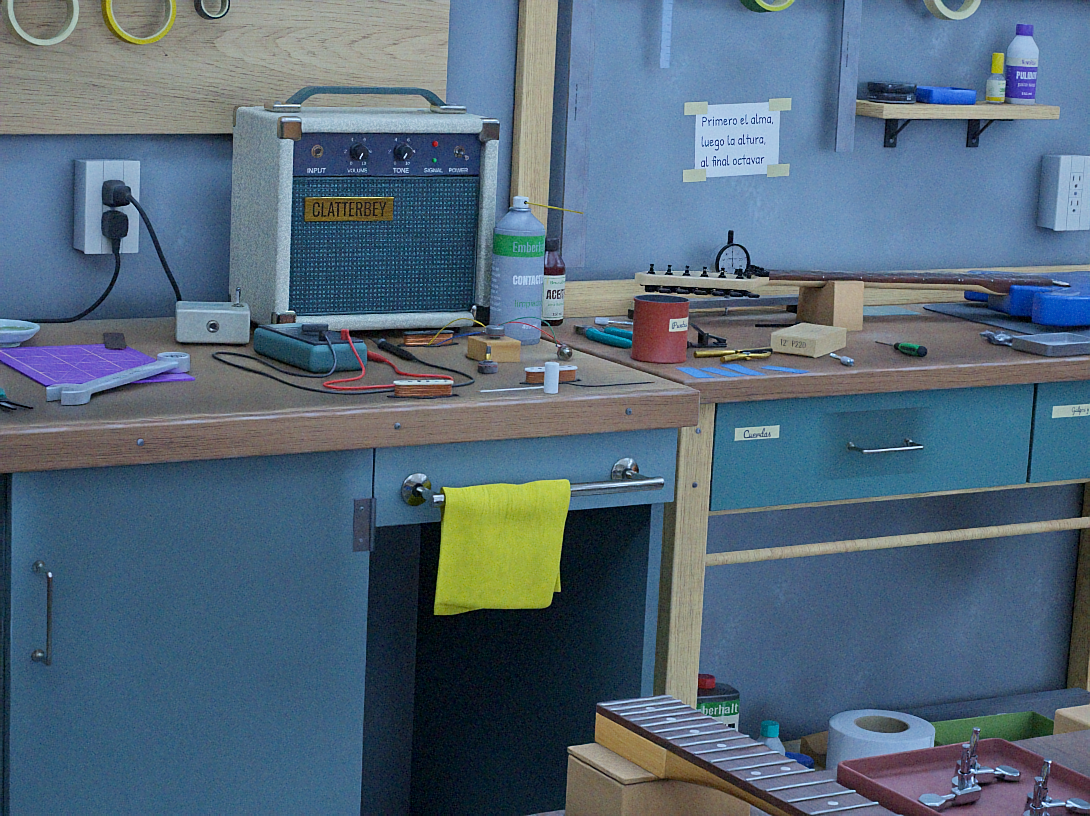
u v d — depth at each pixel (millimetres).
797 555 3443
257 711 2879
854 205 3942
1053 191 4094
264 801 2904
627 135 3715
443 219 3334
